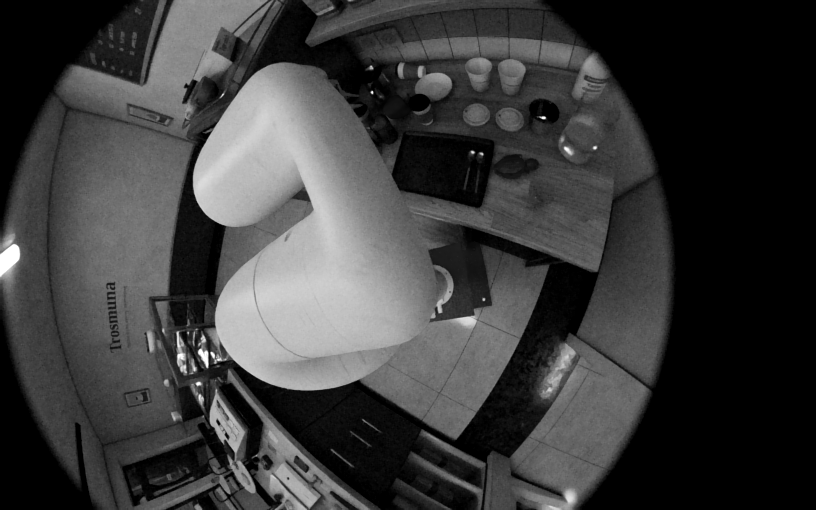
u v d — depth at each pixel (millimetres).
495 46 366
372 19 314
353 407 1403
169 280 3007
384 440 1147
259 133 100
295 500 814
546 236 403
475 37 371
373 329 82
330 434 1115
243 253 2893
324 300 83
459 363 1293
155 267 2766
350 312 80
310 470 881
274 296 100
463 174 529
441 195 571
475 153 497
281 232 2393
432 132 565
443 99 545
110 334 2320
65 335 1680
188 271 3253
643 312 331
